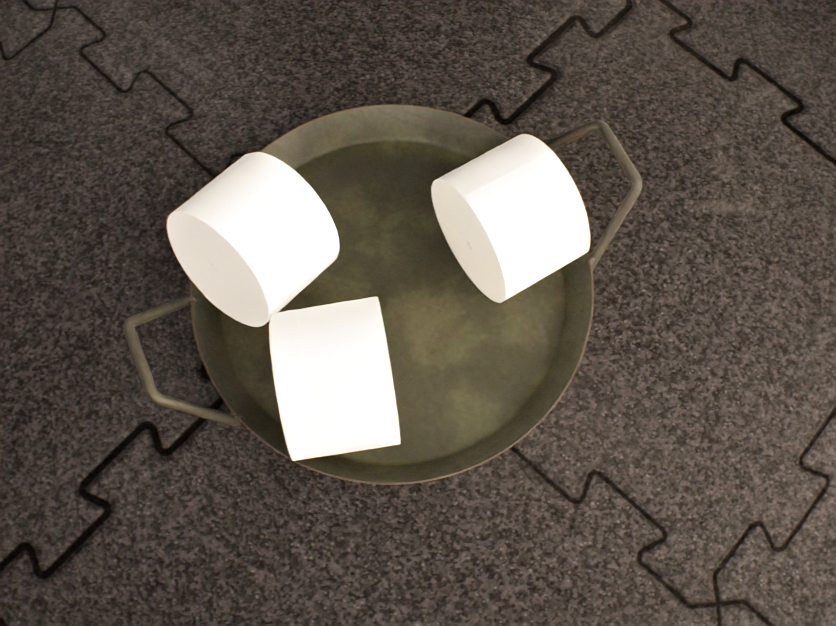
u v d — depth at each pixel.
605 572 0.799
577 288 0.882
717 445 0.843
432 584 0.794
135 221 0.922
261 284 0.763
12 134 0.960
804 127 0.977
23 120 0.967
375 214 0.925
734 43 1.017
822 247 0.922
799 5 1.043
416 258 0.908
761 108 0.984
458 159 0.950
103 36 1.009
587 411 0.854
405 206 0.929
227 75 0.989
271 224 0.770
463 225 0.828
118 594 0.785
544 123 0.970
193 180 0.940
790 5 1.042
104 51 1.001
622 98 0.984
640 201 0.937
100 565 0.794
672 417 0.853
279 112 0.971
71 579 0.788
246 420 0.817
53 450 0.832
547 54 1.004
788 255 0.917
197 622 0.778
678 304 0.896
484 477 0.830
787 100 0.989
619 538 0.810
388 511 0.818
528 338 0.878
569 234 0.806
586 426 0.849
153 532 0.806
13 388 0.854
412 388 0.859
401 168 0.945
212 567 0.796
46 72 0.991
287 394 0.723
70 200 0.930
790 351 0.879
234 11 1.022
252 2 1.027
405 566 0.800
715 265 0.912
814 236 0.926
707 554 0.805
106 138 0.958
